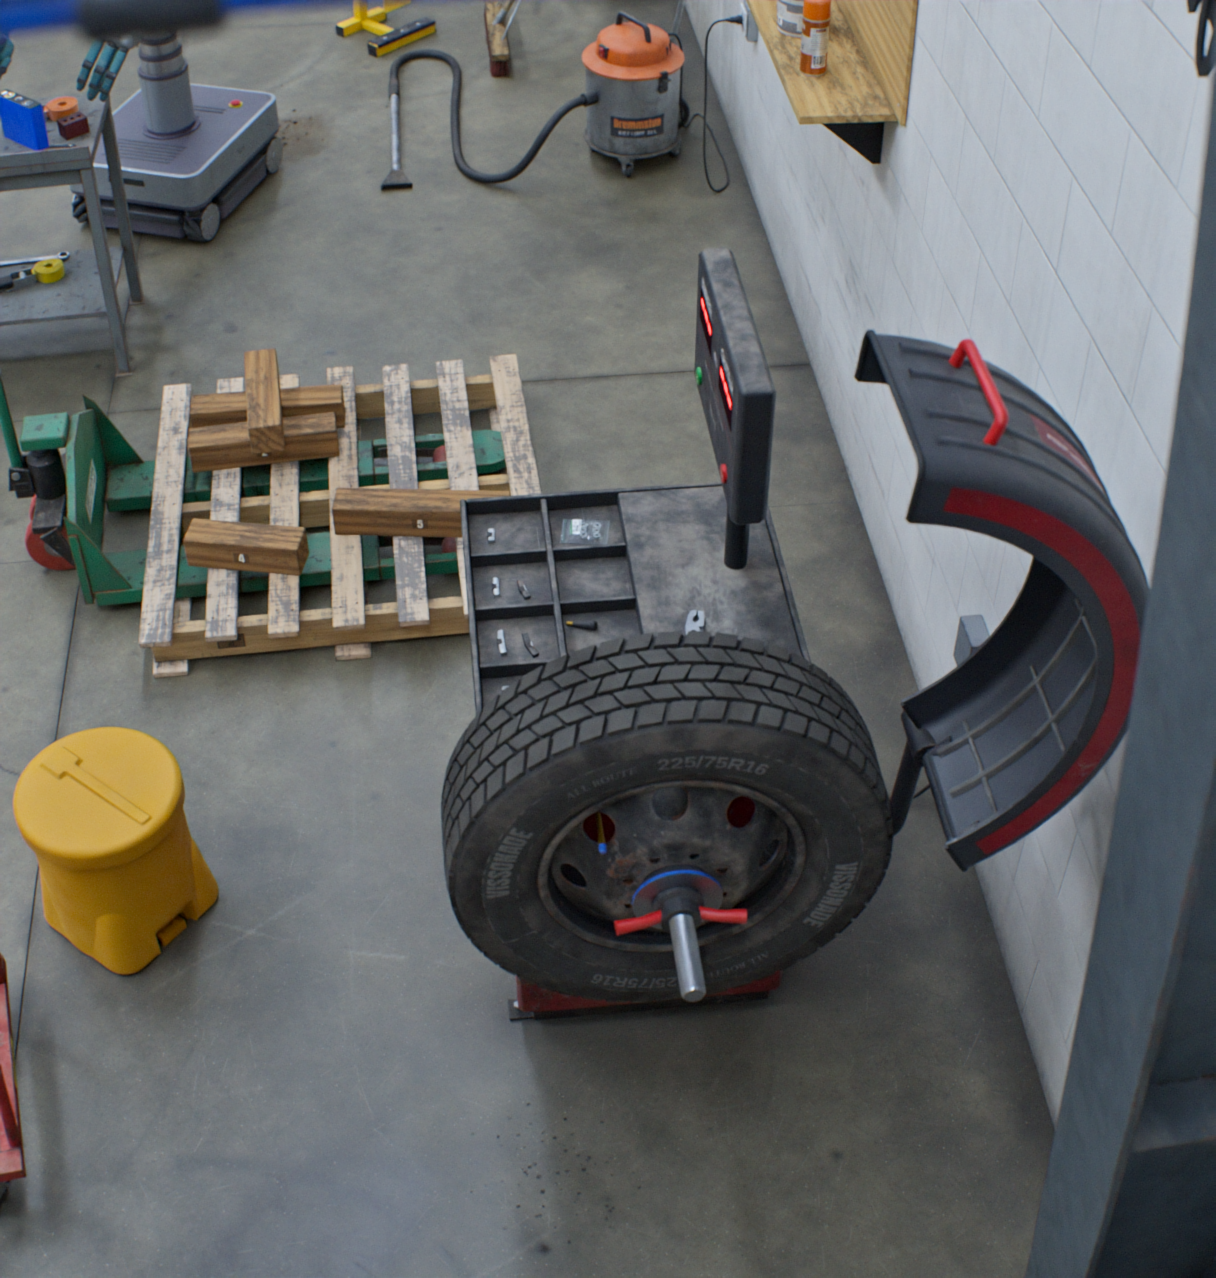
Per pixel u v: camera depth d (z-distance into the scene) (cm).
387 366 511.4
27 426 443.3
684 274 571.2
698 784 279.0
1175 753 166.7
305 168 623.7
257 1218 331.1
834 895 299.5
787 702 275.7
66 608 456.0
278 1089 352.7
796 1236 329.5
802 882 299.1
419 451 495.3
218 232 592.0
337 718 428.1
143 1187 335.2
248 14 724.2
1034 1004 356.2
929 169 387.3
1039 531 233.7
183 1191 334.9
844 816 285.3
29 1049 357.8
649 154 612.9
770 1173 339.7
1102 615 246.0
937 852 398.5
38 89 677.6
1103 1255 247.0
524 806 275.4
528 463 478.6
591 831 322.8
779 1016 366.7
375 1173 339.1
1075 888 327.0
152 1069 355.3
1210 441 145.0
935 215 386.2
